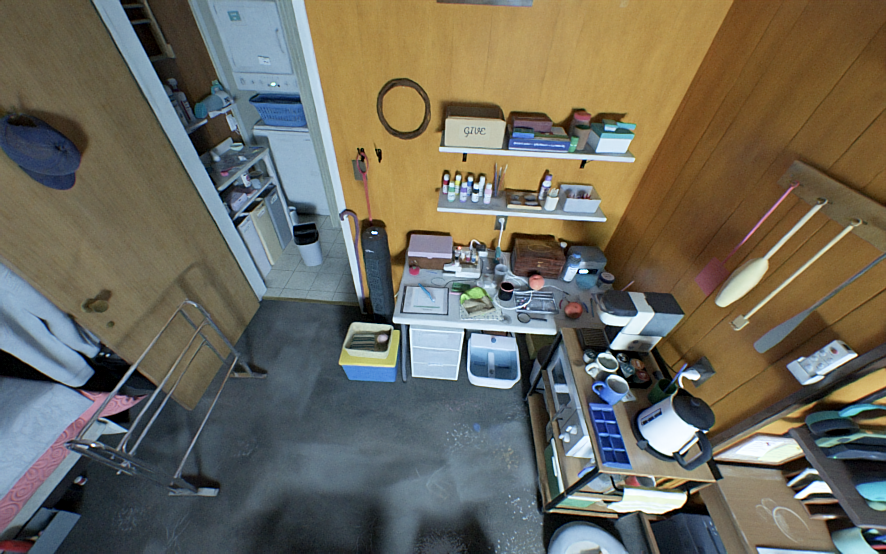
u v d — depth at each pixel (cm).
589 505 153.1
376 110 146.0
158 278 162.8
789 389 85.2
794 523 99.6
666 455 105.5
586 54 125.6
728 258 102.1
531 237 189.5
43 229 115.4
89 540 147.7
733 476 108.8
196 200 183.5
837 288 72.9
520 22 120.3
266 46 243.4
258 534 151.0
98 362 179.1
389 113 146.5
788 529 98.5
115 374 188.6
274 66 252.5
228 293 216.0
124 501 159.0
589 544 148.9
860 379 73.6
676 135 136.0
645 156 151.6
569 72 130.2
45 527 142.1
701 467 105.2
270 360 219.5
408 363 220.7
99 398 154.5
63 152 110.2
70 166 113.3
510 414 196.5
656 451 106.5
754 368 95.1
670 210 136.4
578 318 158.8
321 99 143.3
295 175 319.6
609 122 132.0
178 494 157.8
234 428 186.0
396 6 119.6
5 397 136.8
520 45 125.2
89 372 140.1
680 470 104.4
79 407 147.1
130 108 143.0
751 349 96.4
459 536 152.5
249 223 250.4
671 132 139.3
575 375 128.9
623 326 125.4
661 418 101.9
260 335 234.5
